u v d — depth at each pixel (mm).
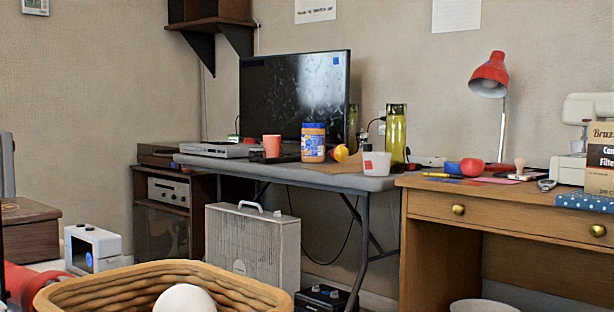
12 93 2674
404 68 2388
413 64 2355
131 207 3184
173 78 3305
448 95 2250
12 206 831
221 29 2910
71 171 2915
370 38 2503
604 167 1384
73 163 2919
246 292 514
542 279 1993
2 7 2608
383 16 2444
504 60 2075
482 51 2134
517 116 2057
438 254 1910
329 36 2674
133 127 3147
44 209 813
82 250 725
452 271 1994
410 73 2369
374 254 2584
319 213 2813
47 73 2782
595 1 1842
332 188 1923
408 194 1732
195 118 3443
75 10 2853
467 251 2063
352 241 2673
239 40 3002
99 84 2981
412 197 1723
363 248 2008
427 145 2338
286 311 448
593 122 1408
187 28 3085
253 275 2355
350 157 2155
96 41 2948
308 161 2224
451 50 2225
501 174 1814
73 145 2910
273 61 2627
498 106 2106
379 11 2457
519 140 2059
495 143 2126
